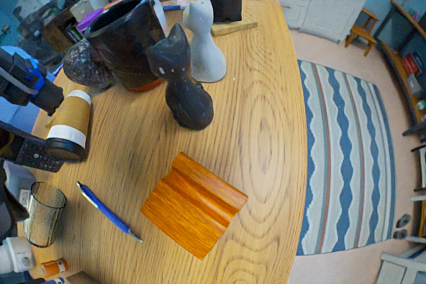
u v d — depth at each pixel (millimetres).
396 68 787
